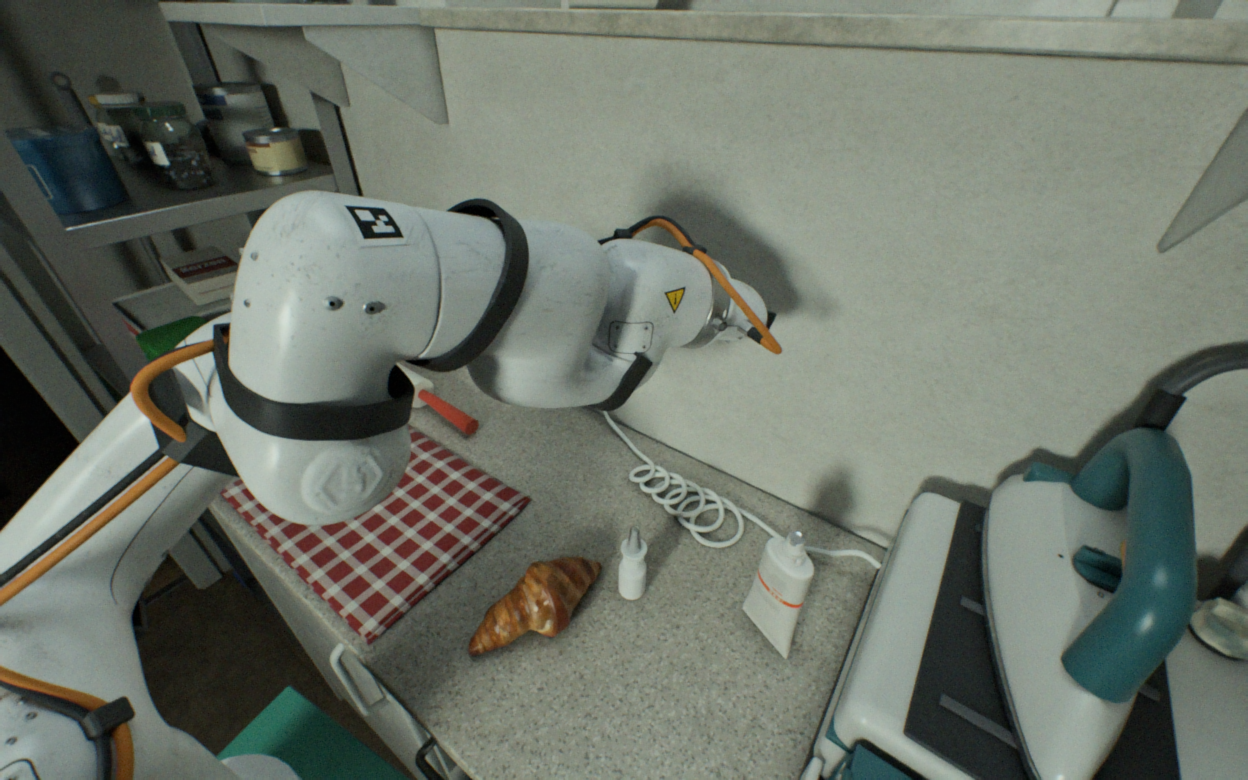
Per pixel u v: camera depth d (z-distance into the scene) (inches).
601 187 24.73
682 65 19.84
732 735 18.32
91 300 27.34
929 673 14.25
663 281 14.54
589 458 29.54
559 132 24.63
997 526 17.00
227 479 13.79
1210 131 13.05
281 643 56.70
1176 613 10.70
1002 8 19.97
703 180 21.55
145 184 32.19
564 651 20.64
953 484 21.48
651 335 15.31
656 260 14.63
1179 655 14.90
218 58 39.88
